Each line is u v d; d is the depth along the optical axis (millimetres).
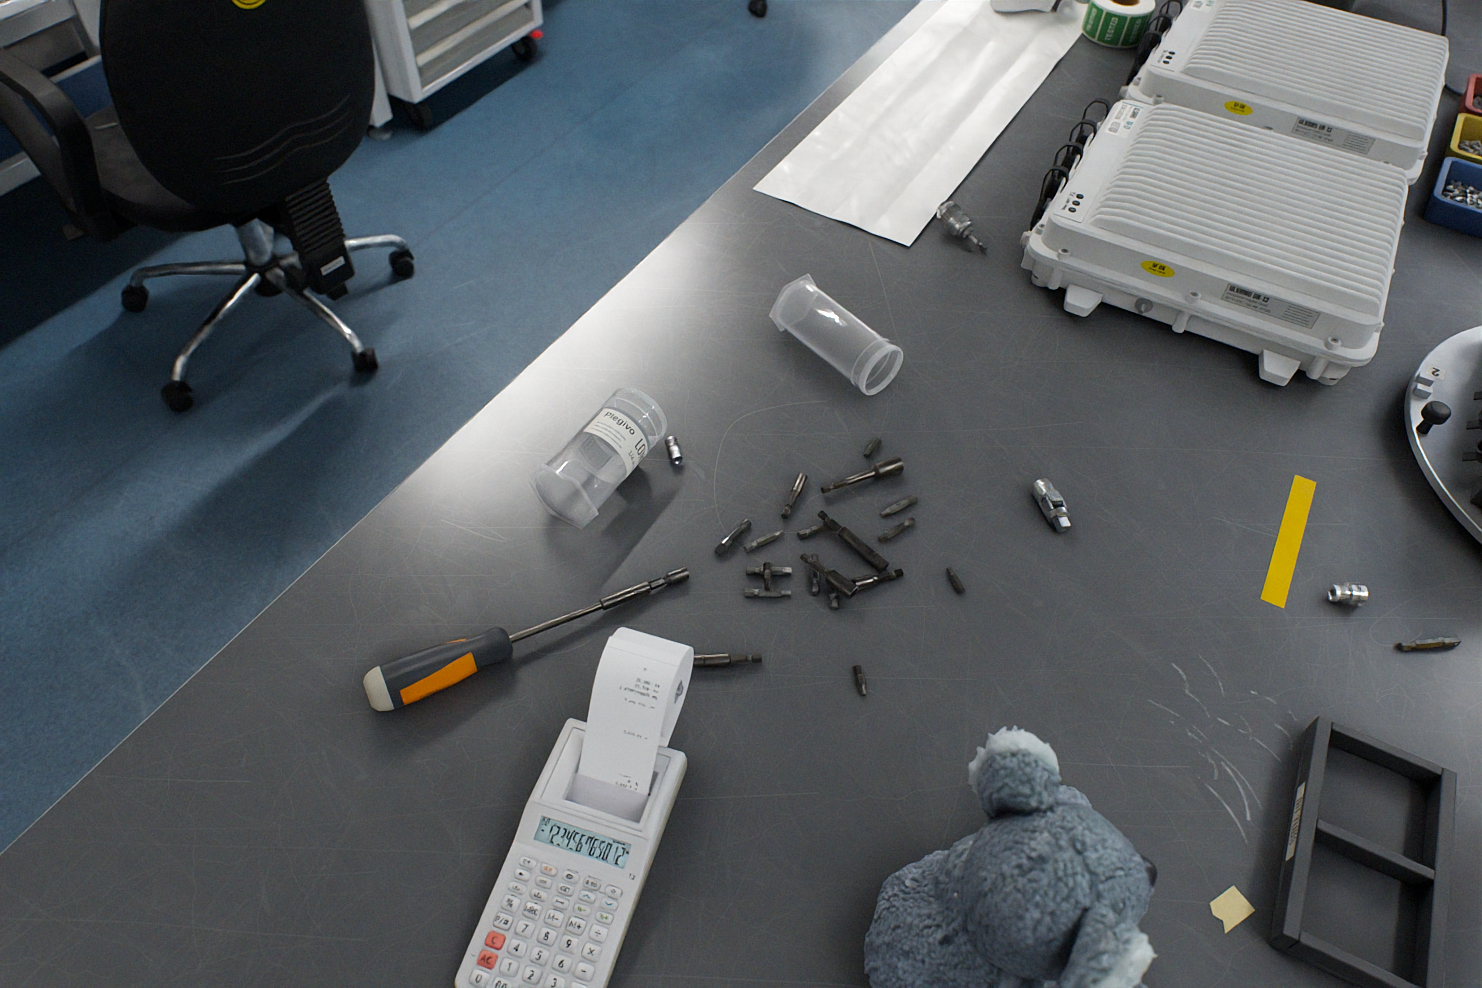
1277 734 766
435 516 871
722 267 1103
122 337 2221
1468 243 1181
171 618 1771
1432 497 925
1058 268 1058
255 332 2247
